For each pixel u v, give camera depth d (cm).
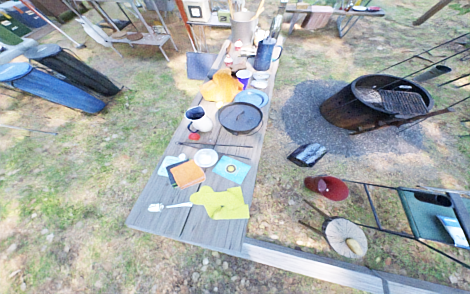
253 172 49.8
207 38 238.1
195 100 68.0
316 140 135.9
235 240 40.1
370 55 201.3
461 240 61.1
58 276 91.6
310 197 110.9
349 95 114.2
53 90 111.8
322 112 149.1
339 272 82.9
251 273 89.7
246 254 88.2
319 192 93.3
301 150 113.8
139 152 134.5
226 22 139.0
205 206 44.5
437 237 66.3
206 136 57.7
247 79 61.5
